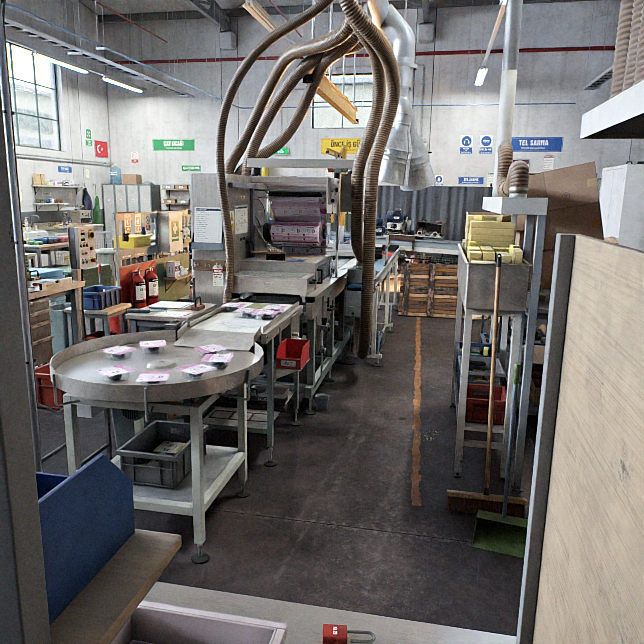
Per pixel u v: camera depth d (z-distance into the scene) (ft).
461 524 9.708
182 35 44.882
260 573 8.373
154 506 8.585
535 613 3.286
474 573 8.448
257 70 44.283
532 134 41.373
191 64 45.187
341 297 18.433
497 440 13.093
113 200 47.026
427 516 9.935
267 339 10.860
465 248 12.899
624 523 1.936
